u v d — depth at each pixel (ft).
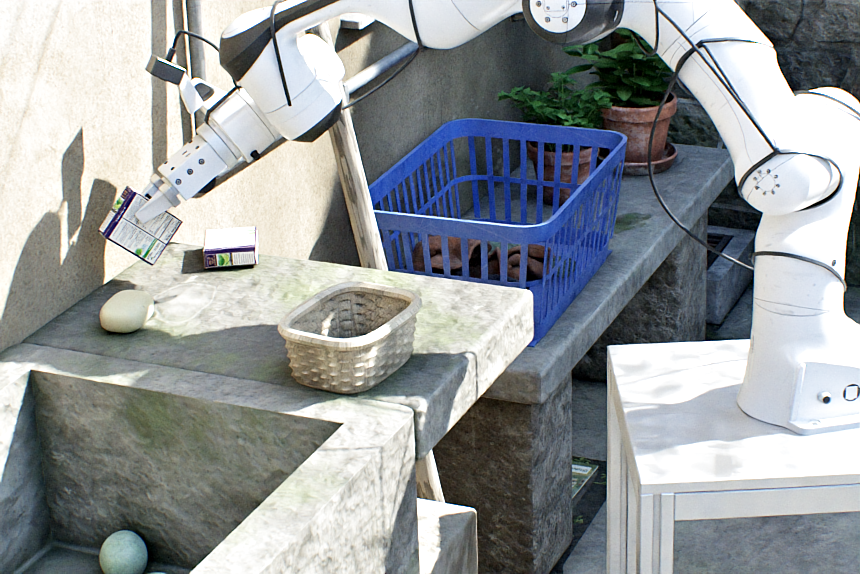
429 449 7.733
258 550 6.618
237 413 7.667
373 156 11.364
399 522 7.540
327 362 7.663
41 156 8.280
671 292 13.333
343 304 8.121
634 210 12.638
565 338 10.860
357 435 7.382
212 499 7.874
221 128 8.540
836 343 7.934
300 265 8.950
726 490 7.650
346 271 8.868
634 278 11.809
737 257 14.921
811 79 14.807
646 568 7.751
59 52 8.305
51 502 8.229
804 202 7.495
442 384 7.793
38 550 8.215
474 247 11.301
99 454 8.025
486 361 8.189
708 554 11.621
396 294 8.021
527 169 13.416
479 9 7.955
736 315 14.817
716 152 13.631
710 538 11.792
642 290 13.413
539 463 11.025
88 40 8.499
